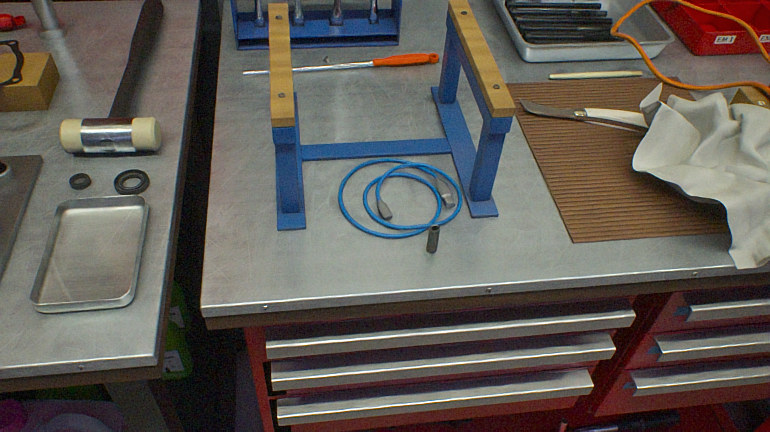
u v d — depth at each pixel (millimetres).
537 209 689
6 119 723
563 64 893
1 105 725
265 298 591
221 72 841
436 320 685
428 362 728
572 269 632
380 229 658
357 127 774
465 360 732
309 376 709
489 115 601
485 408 883
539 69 881
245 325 612
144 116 738
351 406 783
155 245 603
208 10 992
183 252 1395
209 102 1117
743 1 1006
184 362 1272
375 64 858
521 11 960
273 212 668
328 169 718
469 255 639
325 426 859
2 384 526
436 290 609
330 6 977
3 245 585
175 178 669
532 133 777
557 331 703
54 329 534
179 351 1238
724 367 869
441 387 807
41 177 660
